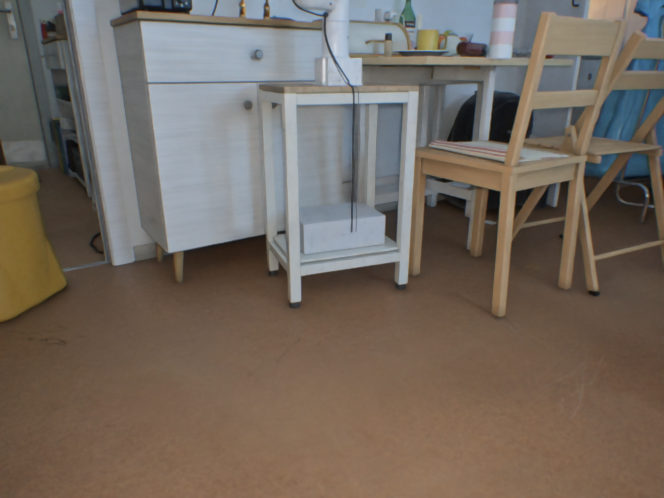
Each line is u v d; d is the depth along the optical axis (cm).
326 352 128.9
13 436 99.2
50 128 352.1
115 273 177.9
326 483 88.2
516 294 162.4
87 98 163.8
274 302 156.3
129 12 150.6
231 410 106.9
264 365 123.1
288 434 100.0
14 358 125.7
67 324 142.5
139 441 98.0
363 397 111.3
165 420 103.8
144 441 98.0
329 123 181.3
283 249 159.2
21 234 144.1
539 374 119.9
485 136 185.3
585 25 126.8
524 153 151.0
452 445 97.2
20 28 331.1
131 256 187.1
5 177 143.6
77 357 126.3
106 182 174.5
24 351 128.9
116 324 142.6
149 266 184.3
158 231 165.2
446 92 257.8
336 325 142.4
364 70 183.0
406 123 146.5
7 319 143.1
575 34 126.0
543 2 257.6
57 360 124.9
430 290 165.1
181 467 91.6
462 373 120.2
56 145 335.6
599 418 104.8
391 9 217.9
